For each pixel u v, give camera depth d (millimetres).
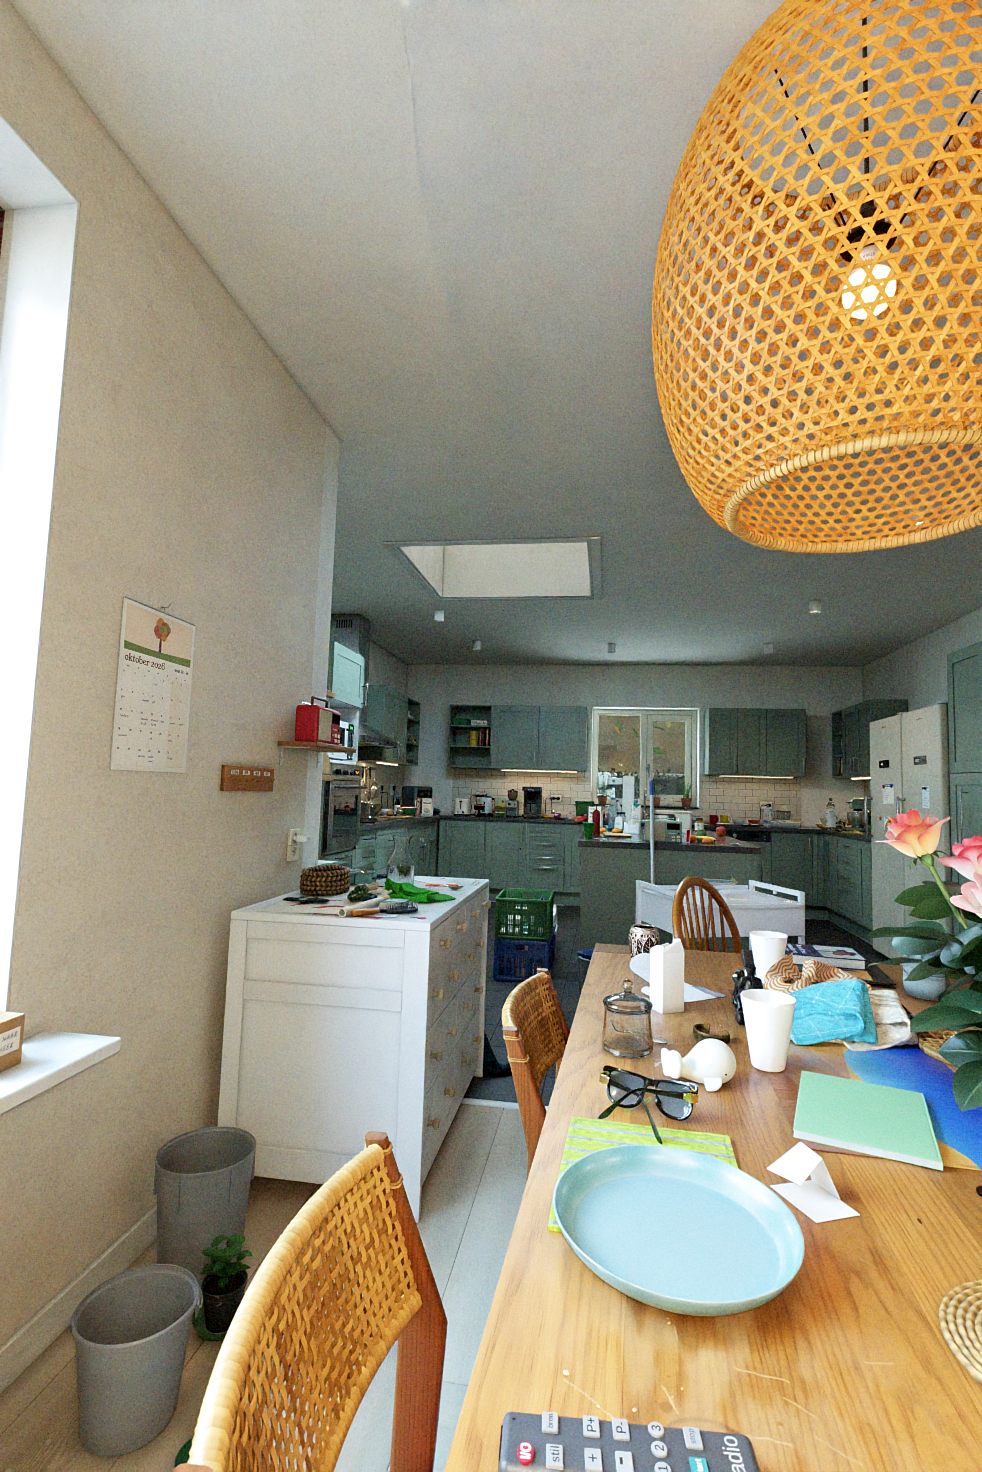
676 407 871
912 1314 621
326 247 1955
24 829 1425
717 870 4269
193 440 1977
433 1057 2138
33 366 1515
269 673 2445
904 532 1016
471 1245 1869
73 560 1542
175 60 1460
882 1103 1026
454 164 1683
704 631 6381
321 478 2855
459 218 1842
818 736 7756
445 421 2864
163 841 1874
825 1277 665
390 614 6112
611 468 3233
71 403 1528
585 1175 784
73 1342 1508
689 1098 958
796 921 2937
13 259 1549
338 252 1972
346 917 2077
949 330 650
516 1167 2262
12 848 1417
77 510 1551
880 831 5478
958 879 4348
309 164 1695
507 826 7584
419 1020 2007
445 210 1818
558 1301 623
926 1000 1608
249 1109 2069
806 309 692
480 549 5489
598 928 4344
